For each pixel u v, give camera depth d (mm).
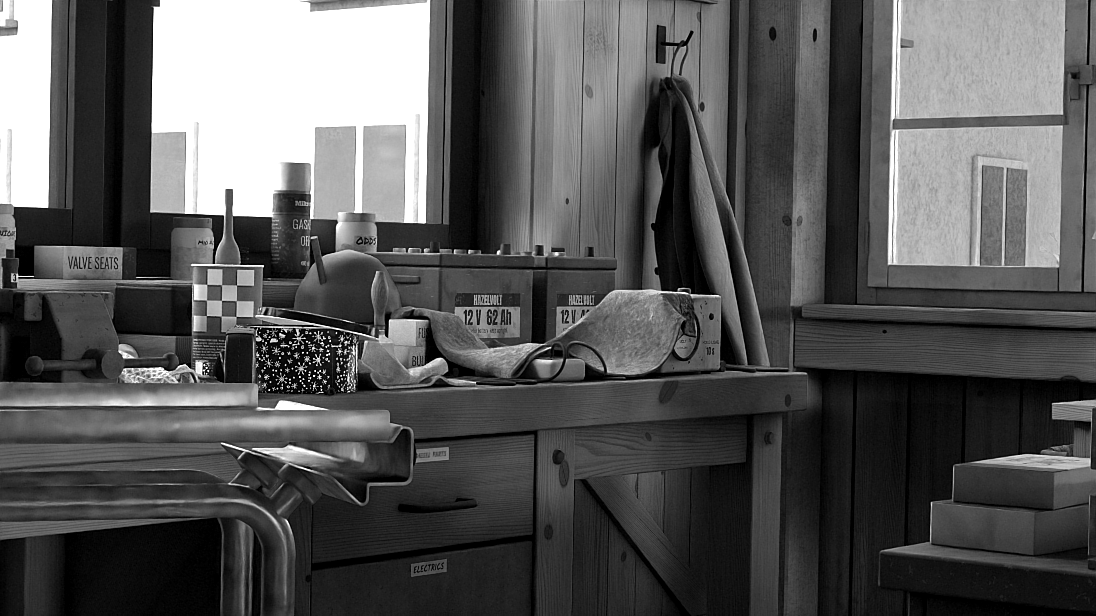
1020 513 1986
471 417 3053
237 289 3067
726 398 3553
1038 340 4492
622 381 3335
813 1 4887
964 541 2025
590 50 4501
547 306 3813
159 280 3419
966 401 4745
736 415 3583
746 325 4527
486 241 4189
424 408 2975
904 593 4842
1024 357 4511
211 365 3076
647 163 4667
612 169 4570
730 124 4906
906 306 4815
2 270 3076
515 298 3747
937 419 4789
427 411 2980
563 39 4429
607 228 4562
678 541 4795
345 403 2853
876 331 4726
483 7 4194
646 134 4662
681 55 4756
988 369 4562
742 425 3677
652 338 3485
